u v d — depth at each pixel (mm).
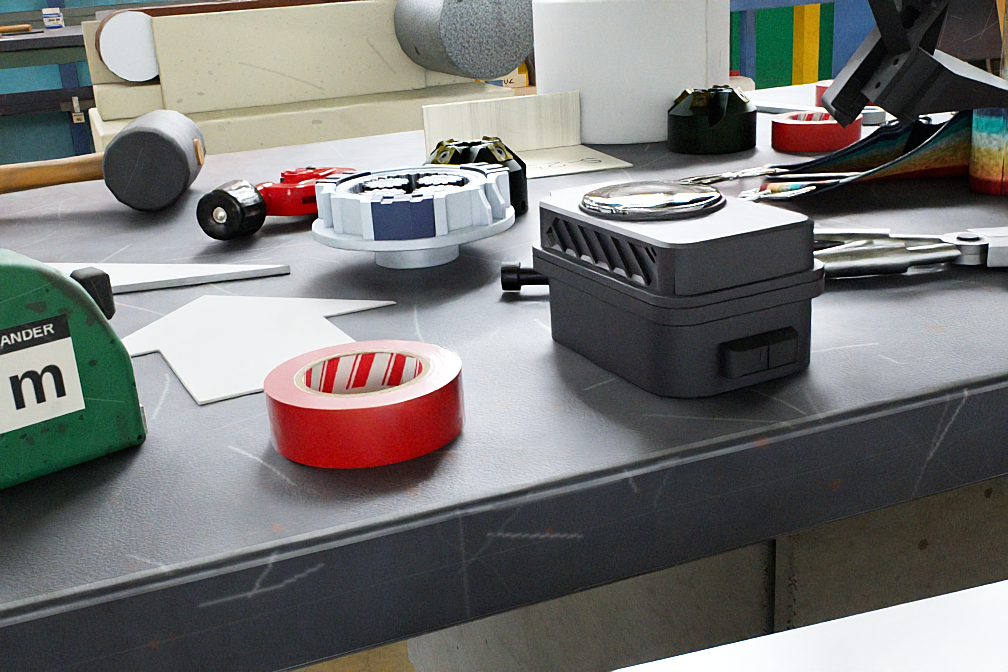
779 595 412
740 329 367
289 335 456
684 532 340
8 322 323
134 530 306
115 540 301
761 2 4175
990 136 607
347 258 575
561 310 421
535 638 680
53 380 334
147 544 298
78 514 317
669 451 333
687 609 481
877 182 667
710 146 786
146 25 1628
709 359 365
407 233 510
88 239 657
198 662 293
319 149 926
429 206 508
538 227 613
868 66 516
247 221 614
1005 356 387
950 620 268
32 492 333
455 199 521
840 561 409
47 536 306
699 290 357
